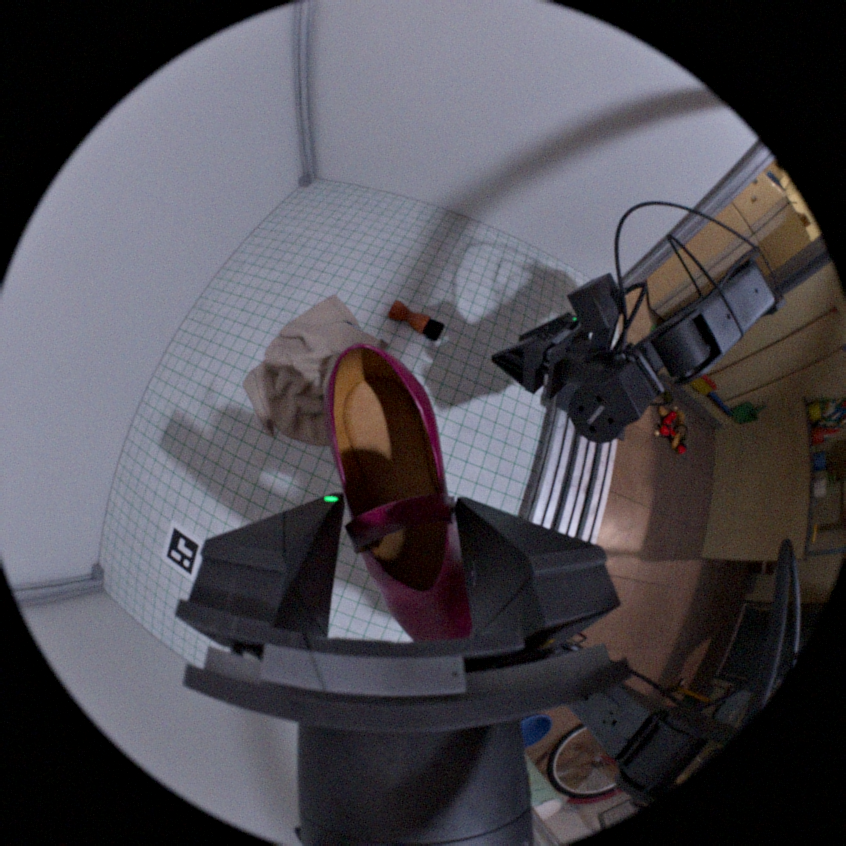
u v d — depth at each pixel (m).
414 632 0.196
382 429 0.198
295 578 0.068
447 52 0.237
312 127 0.470
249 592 0.055
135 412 0.442
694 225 0.356
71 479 0.271
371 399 0.192
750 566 1.477
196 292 0.505
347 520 0.476
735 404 1.352
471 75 0.286
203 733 0.190
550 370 0.324
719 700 0.071
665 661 1.212
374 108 0.410
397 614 0.197
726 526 1.309
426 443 0.205
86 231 0.156
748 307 0.178
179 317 0.487
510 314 0.618
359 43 0.220
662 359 0.239
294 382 0.482
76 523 0.282
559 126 0.343
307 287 0.562
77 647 0.129
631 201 0.427
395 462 0.206
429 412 0.161
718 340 0.192
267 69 0.216
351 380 0.182
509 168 0.496
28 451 0.154
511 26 0.135
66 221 0.103
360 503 0.202
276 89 0.290
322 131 0.487
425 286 0.601
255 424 0.486
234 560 0.059
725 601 1.397
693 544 1.445
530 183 0.514
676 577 1.369
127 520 0.391
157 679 0.237
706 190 0.272
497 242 0.672
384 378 0.190
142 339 0.401
